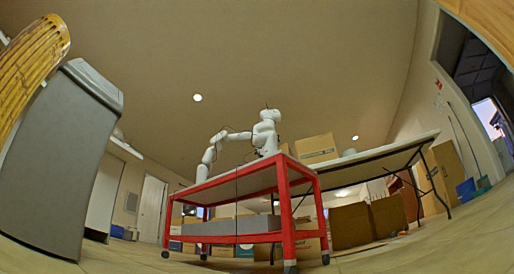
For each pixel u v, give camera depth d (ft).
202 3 5.891
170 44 7.296
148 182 20.045
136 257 2.908
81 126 1.543
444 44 6.633
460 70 7.395
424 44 5.746
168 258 4.051
